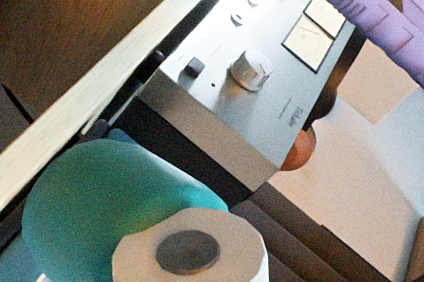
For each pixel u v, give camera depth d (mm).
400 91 1018
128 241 81
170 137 580
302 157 835
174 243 80
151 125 581
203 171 586
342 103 1258
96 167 90
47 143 457
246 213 939
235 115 564
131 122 587
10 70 758
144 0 652
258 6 674
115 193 86
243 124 562
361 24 446
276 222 944
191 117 560
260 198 978
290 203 980
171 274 76
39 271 429
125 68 533
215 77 577
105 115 678
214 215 84
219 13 632
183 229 82
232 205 594
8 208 485
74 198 88
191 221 83
